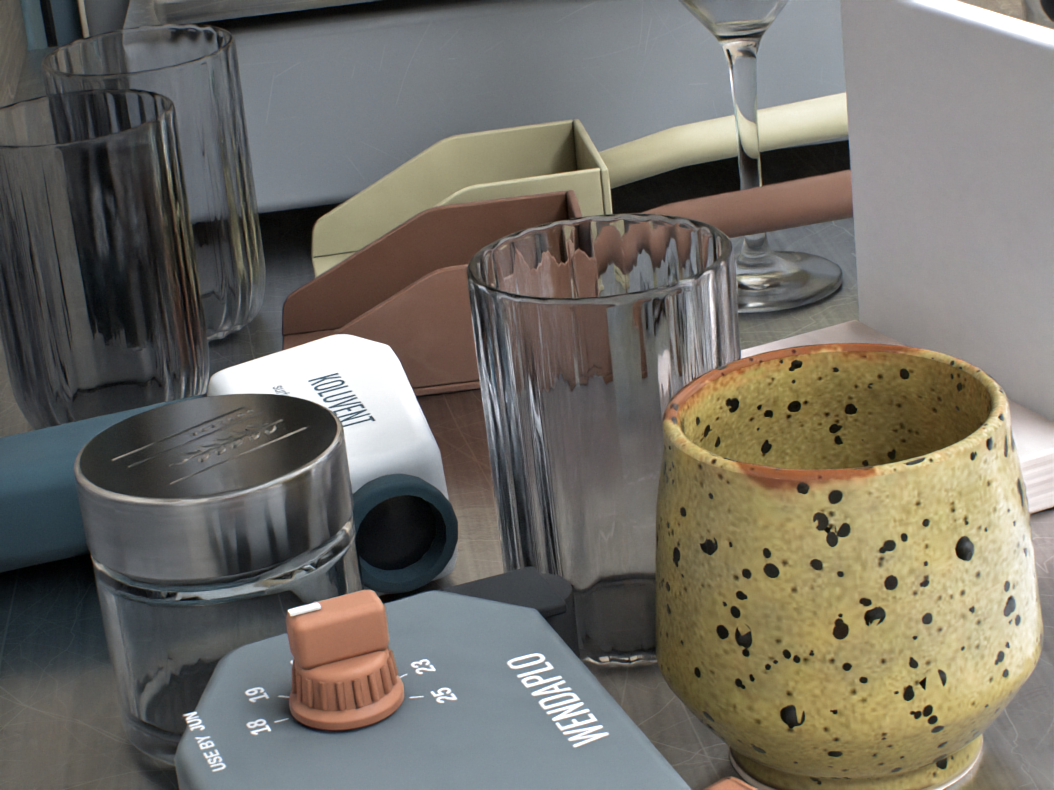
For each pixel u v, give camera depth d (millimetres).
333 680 549
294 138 998
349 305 908
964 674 569
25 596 742
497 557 734
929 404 613
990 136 730
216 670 583
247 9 970
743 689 574
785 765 586
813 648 563
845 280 913
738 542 564
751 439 624
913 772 591
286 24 987
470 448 808
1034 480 720
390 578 703
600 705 552
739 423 619
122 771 643
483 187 917
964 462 560
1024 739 613
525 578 616
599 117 1006
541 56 995
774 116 952
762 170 1040
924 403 614
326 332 909
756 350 810
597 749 536
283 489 614
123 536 617
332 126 998
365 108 997
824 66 1006
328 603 553
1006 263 738
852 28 784
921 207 773
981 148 736
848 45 788
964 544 562
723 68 1003
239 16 972
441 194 984
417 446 703
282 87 991
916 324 792
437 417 835
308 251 1004
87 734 662
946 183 757
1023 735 615
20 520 743
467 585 616
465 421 829
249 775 539
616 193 1032
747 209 867
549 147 983
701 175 1042
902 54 762
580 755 534
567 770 530
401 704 560
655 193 1026
